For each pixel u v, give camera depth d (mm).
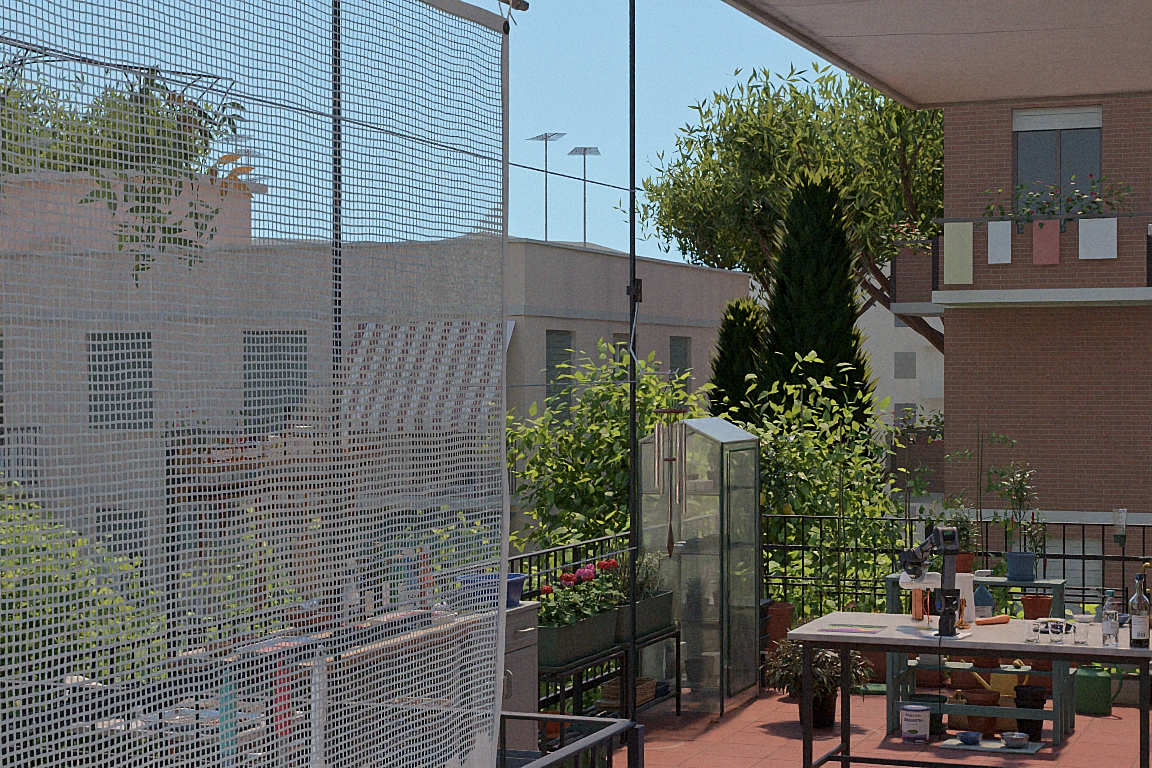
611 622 9982
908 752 9829
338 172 3648
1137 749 9909
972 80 8050
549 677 9321
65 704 2702
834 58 7374
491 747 4092
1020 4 6391
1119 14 6576
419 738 7338
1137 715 10889
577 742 4836
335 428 3419
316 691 3348
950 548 8265
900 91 8358
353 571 7620
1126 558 11767
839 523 12147
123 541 2829
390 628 3613
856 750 9882
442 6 3815
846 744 9074
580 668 9495
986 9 6477
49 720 2833
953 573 8276
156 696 2902
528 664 8611
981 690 10360
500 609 4090
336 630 3417
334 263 3418
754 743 10070
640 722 10677
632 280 5118
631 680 5126
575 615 9639
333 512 3411
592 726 9776
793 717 10827
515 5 4131
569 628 9449
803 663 8470
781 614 12055
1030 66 7686
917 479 11901
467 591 3946
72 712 2883
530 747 8633
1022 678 11667
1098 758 9678
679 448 4845
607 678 10880
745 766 9482
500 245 4073
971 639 8211
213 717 3041
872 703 11283
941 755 9753
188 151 2993
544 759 4625
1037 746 9930
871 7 6435
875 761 8704
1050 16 6608
